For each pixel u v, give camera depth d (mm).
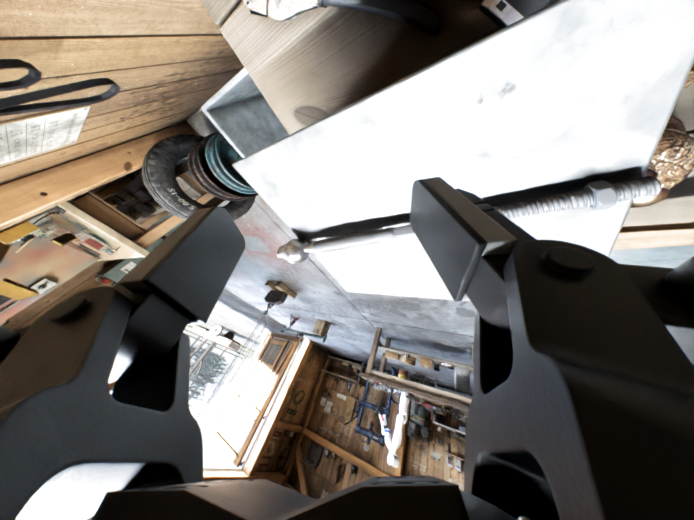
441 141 131
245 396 6046
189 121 1438
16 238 1013
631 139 103
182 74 780
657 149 181
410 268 244
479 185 144
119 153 1144
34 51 389
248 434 5107
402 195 171
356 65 247
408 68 234
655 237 224
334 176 178
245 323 8251
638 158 107
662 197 176
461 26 199
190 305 52
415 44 218
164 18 479
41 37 374
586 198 117
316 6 214
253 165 199
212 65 841
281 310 4715
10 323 2525
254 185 221
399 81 116
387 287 297
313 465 5139
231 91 649
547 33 87
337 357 7048
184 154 1187
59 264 1833
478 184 144
